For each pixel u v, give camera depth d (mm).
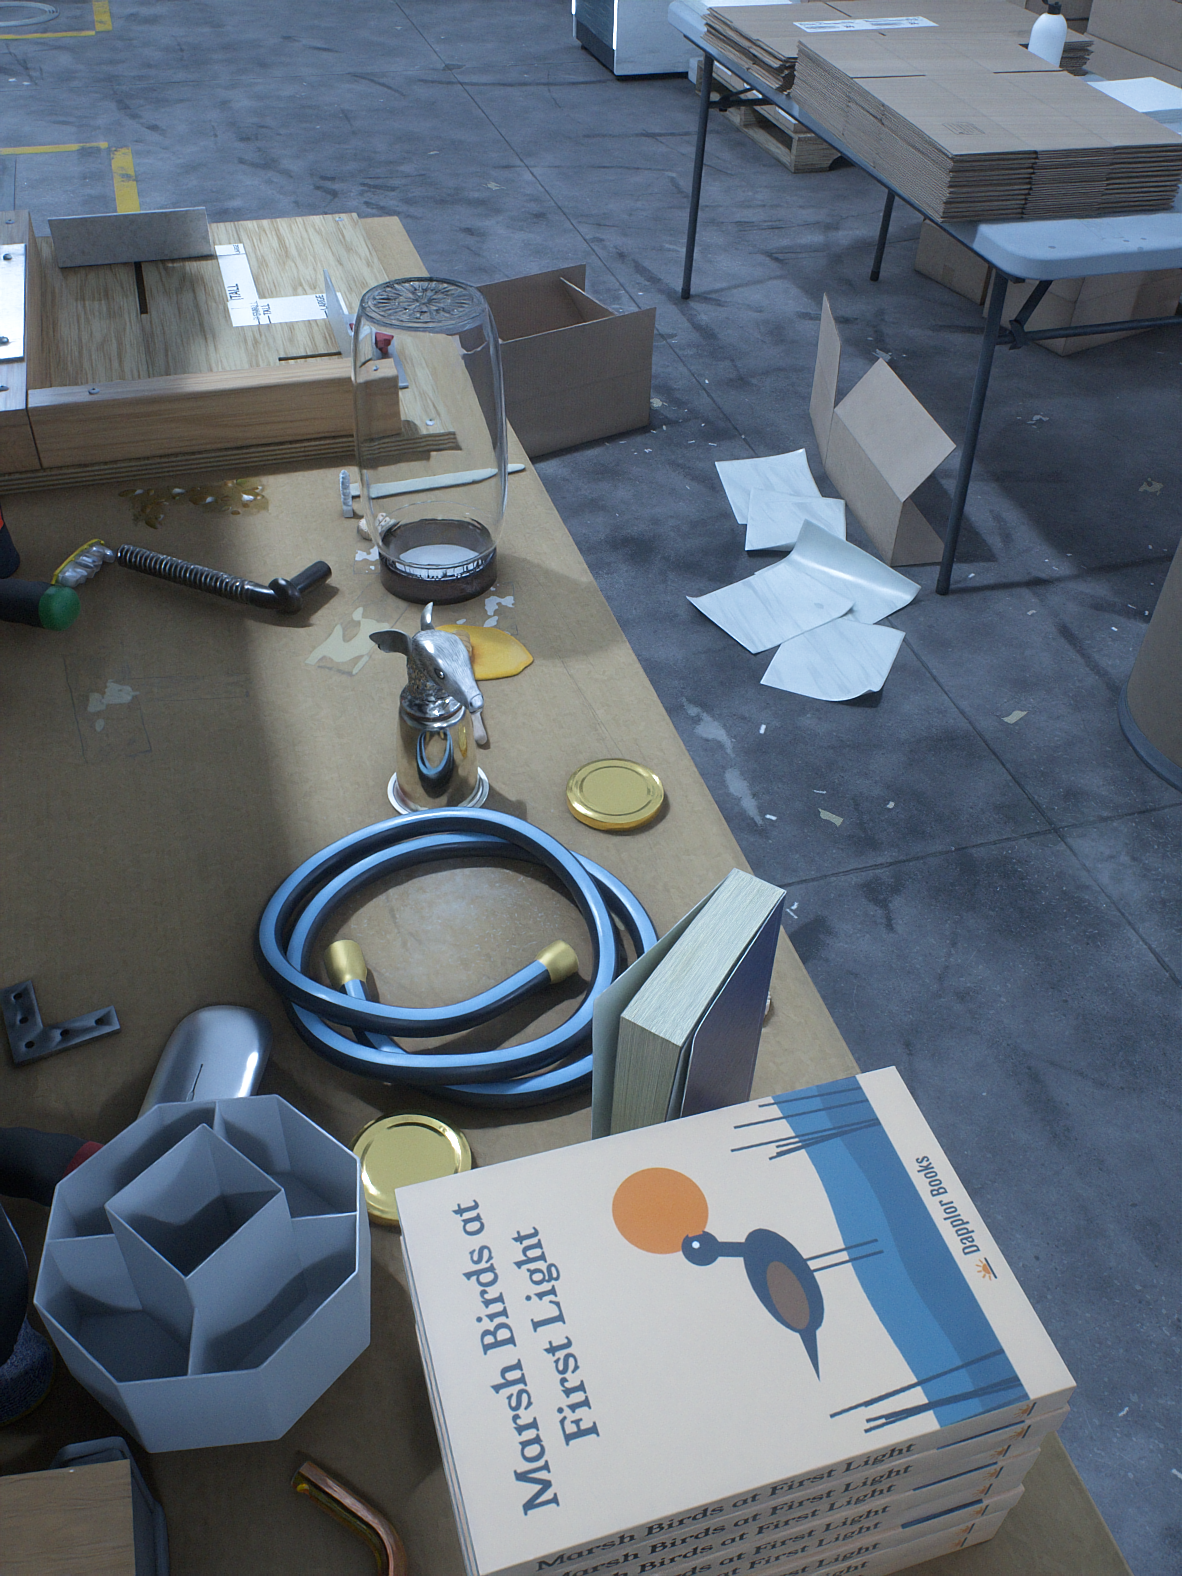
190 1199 644
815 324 3815
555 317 3360
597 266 4091
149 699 1040
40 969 838
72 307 1535
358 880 882
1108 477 3200
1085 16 4078
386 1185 721
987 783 2367
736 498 3079
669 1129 585
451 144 4923
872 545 2944
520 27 6218
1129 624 2745
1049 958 2068
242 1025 782
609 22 5501
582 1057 782
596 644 1109
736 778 2359
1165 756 2370
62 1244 609
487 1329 516
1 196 4377
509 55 5852
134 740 1003
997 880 2190
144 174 4594
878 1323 522
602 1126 676
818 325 3810
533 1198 558
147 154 4749
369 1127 748
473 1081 754
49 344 1462
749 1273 536
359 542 1215
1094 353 3720
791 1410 496
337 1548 598
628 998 631
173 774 976
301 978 791
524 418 3113
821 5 3190
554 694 1058
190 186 4518
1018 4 4074
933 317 3874
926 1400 501
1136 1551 1444
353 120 5105
